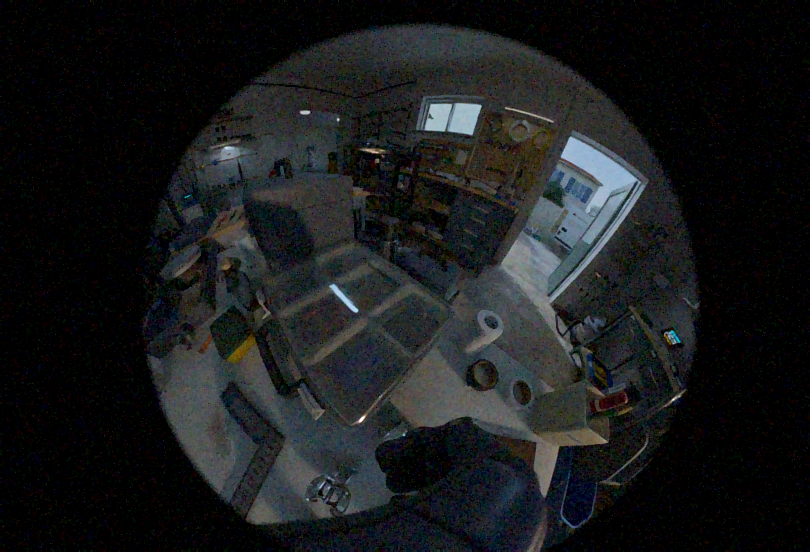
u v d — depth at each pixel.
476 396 0.187
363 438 0.127
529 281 2.078
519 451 0.127
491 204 1.173
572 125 0.531
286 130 1.122
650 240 0.511
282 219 0.161
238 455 0.057
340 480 0.088
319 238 0.238
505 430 0.155
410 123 1.453
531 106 0.636
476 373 0.211
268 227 0.149
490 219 1.267
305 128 2.795
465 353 0.223
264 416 0.103
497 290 1.652
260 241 0.150
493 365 0.206
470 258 1.643
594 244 1.145
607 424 0.082
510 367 0.228
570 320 1.640
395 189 1.401
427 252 0.493
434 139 1.467
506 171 1.275
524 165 1.115
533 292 1.875
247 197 0.101
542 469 0.111
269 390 0.125
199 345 0.104
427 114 1.332
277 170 0.210
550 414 0.143
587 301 1.372
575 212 2.808
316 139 3.426
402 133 1.557
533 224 5.382
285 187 0.136
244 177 1.122
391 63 0.608
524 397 0.188
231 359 0.114
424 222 1.844
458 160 1.501
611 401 0.088
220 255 0.236
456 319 0.277
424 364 0.207
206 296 0.128
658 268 0.527
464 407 0.174
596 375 0.810
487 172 1.413
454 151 1.455
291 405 0.125
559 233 3.441
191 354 0.088
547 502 0.205
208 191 0.673
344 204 0.235
